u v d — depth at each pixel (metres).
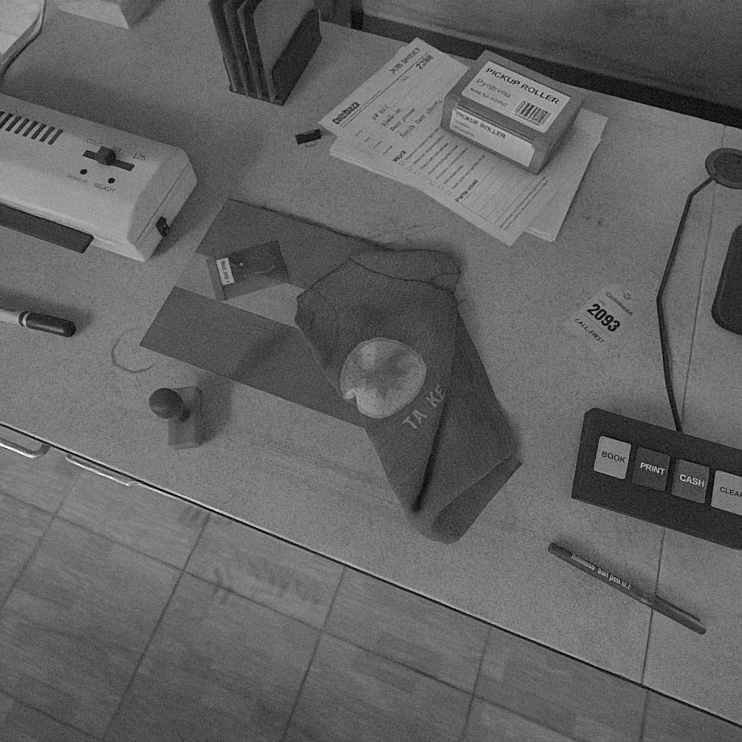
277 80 0.611
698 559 0.441
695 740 1.138
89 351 0.514
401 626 1.223
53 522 1.312
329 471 0.469
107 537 1.298
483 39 1.849
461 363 0.505
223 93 0.650
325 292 0.531
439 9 1.809
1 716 1.152
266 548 1.289
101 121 0.631
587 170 0.603
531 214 0.565
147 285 0.543
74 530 1.304
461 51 1.912
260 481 0.465
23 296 0.538
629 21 1.627
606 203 0.585
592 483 0.450
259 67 0.605
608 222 0.575
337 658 1.197
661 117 0.636
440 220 0.576
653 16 1.590
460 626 1.223
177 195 0.555
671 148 0.617
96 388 0.499
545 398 0.496
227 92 0.650
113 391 0.498
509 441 0.469
